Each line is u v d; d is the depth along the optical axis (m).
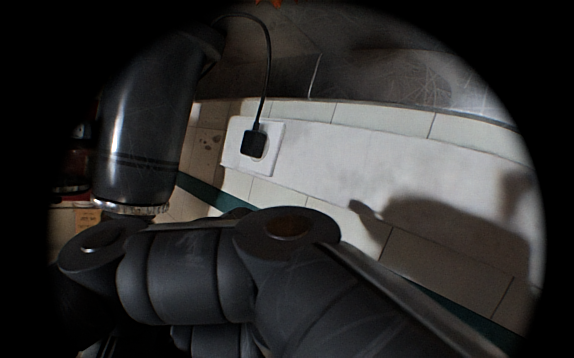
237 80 0.457
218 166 0.534
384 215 0.245
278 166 0.340
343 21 0.233
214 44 0.306
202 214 0.592
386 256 0.298
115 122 0.286
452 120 0.236
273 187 0.422
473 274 0.234
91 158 0.307
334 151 0.279
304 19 0.249
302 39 0.301
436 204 0.211
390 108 0.281
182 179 0.655
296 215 0.051
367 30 0.237
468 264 0.237
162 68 0.283
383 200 0.245
